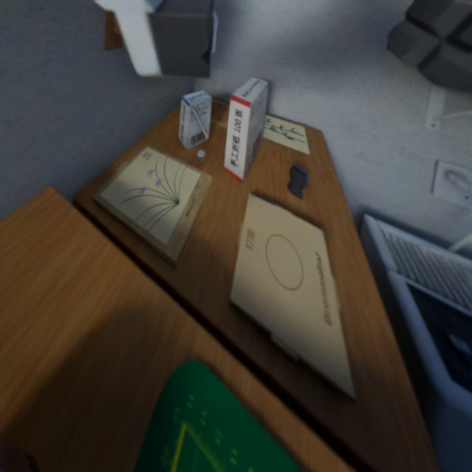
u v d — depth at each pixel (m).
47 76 0.217
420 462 0.111
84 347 0.116
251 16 0.527
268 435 0.096
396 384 0.135
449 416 0.192
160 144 0.348
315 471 0.090
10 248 0.158
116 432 0.094
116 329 0.124
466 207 0.348
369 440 0.116
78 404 0.100
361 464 0.111
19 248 0.159
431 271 0.296
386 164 0.404
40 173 0.220
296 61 0.478
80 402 0.100
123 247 0.201
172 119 0.428
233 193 0.266
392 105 0.398
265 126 0.431
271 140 0.385
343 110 0.436
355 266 0.198
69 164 0.252
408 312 0.247
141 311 0.132
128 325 0.126
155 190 0.255
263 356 0.141
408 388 0.134
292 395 0.128
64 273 0.147
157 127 0.395
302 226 0.221
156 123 0.435
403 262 0.302
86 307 0.131
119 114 0.326
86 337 0.120
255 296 0.163
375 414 0.124
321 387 0.131
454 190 0.354
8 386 0.103
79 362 0.111
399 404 0.128
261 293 0.165
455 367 0.208
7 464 0.071
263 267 0.182
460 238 0.358
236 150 0.289
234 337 0.148
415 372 0.221
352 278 0.189
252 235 0.208
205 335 0.124
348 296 0.176
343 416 0.122
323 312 0.158
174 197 0.248
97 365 0.111
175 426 0.096
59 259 0.154
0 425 0.093
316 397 0.128
